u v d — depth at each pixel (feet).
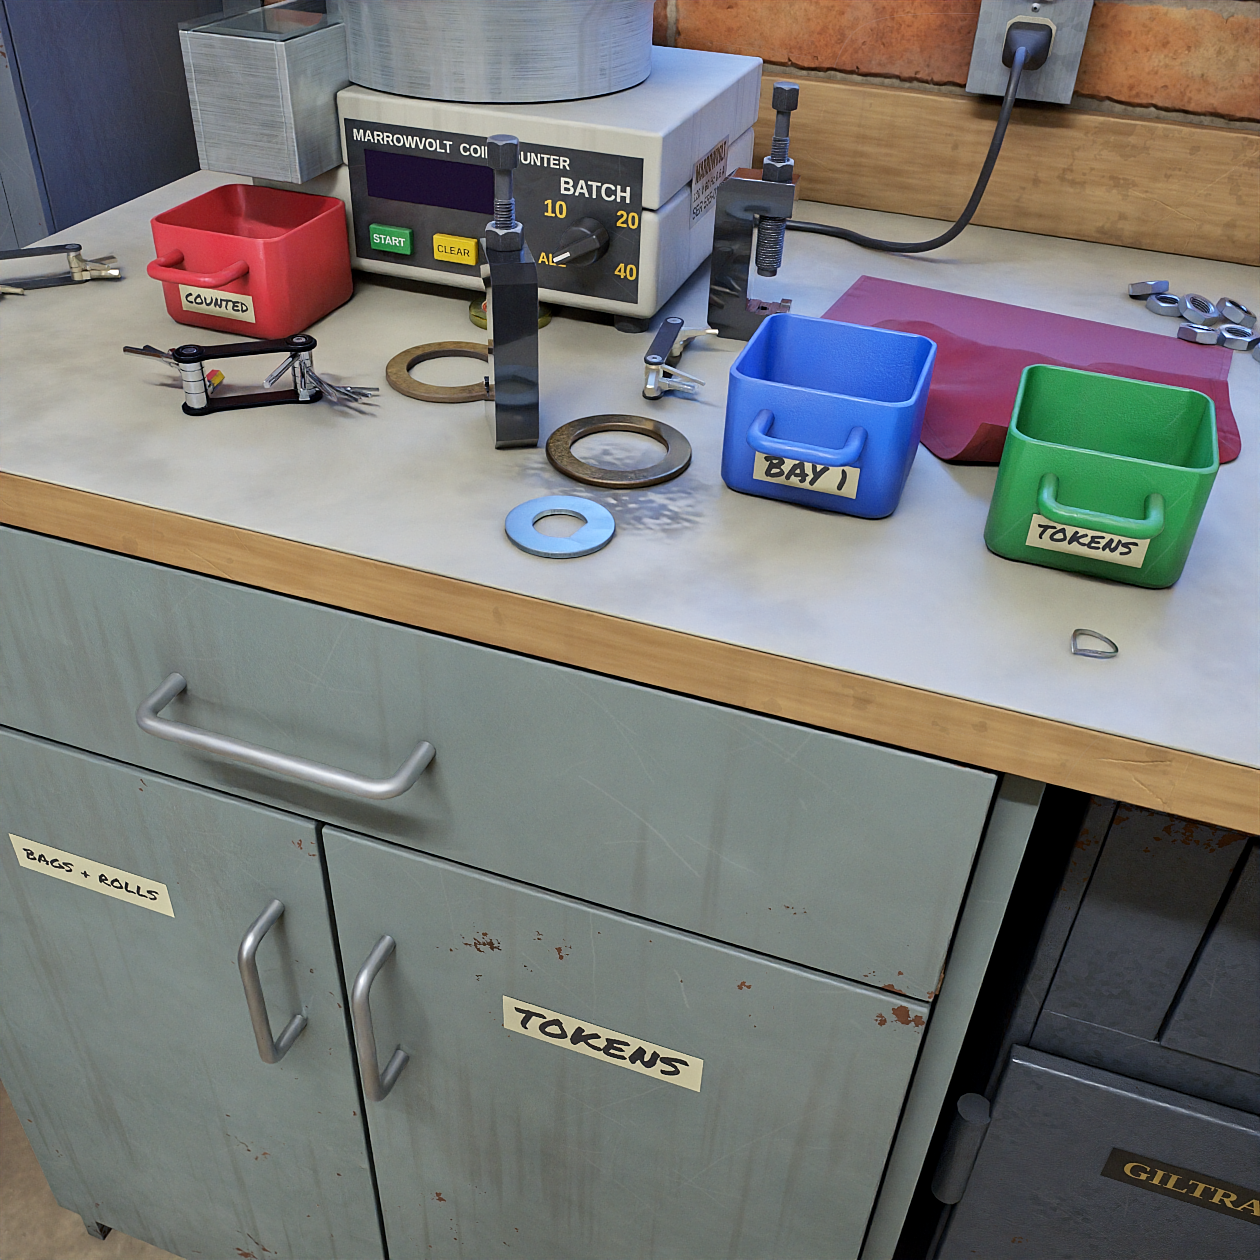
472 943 2.268
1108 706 1.594
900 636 1.701
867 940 1.918
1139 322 2.670
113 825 2.454
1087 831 2.041
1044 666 1.658
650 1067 2.294
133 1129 3.228
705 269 2.826
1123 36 2.882
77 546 2.033
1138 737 1.547
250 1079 2.853
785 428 1.898
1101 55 2.919
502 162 1.873
